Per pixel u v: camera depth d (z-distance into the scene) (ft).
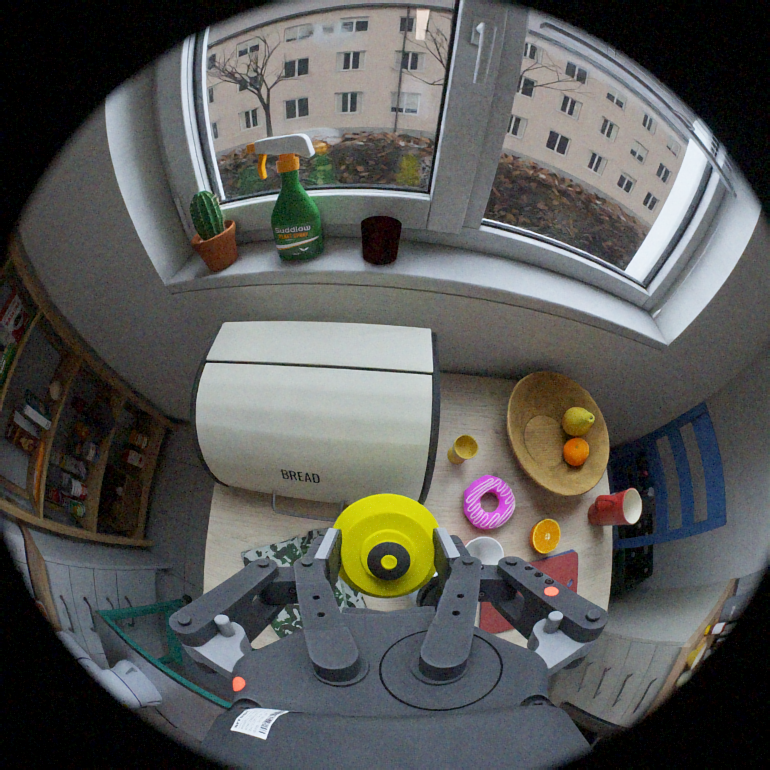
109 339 1.634
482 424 1.728
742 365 1.027
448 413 1.752
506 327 1.507
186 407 3.181
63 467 1.387
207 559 1.126
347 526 0.480
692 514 1.082
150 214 0.811
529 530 1.376
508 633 1.018
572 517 1.410
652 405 2.239
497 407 1.800
